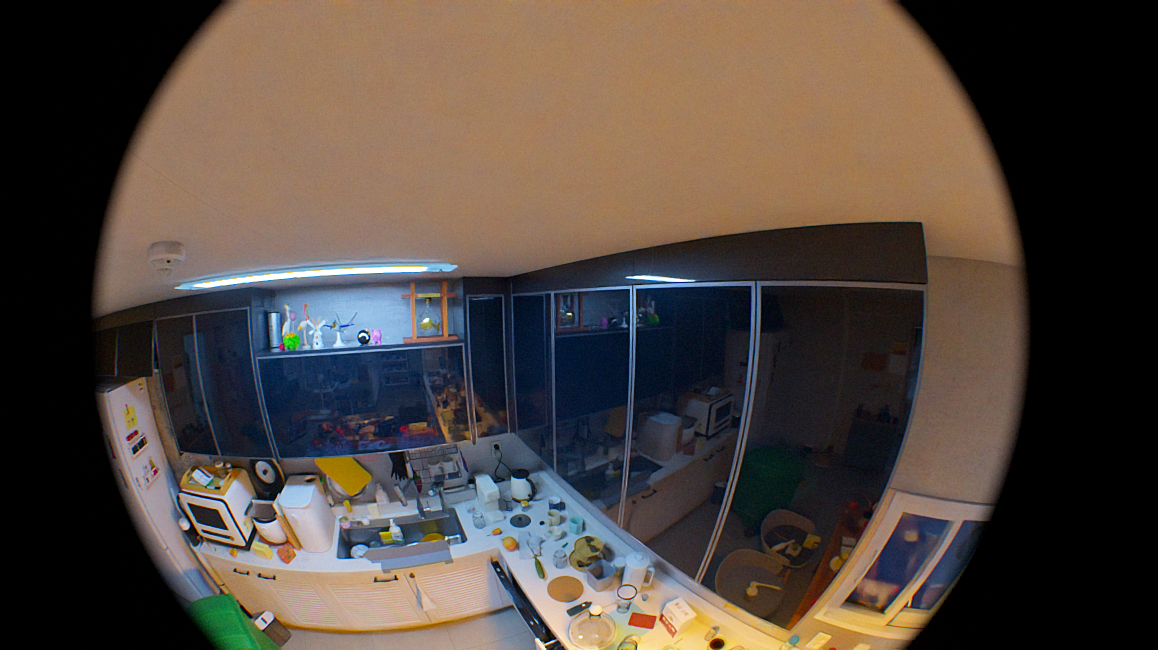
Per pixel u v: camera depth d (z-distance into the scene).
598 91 0.150
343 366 1.171
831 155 0.154
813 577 0.281
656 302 0.708
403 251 0.674
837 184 0.200
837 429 0.328
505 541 1.350
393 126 0.165
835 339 0.342
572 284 1.039
